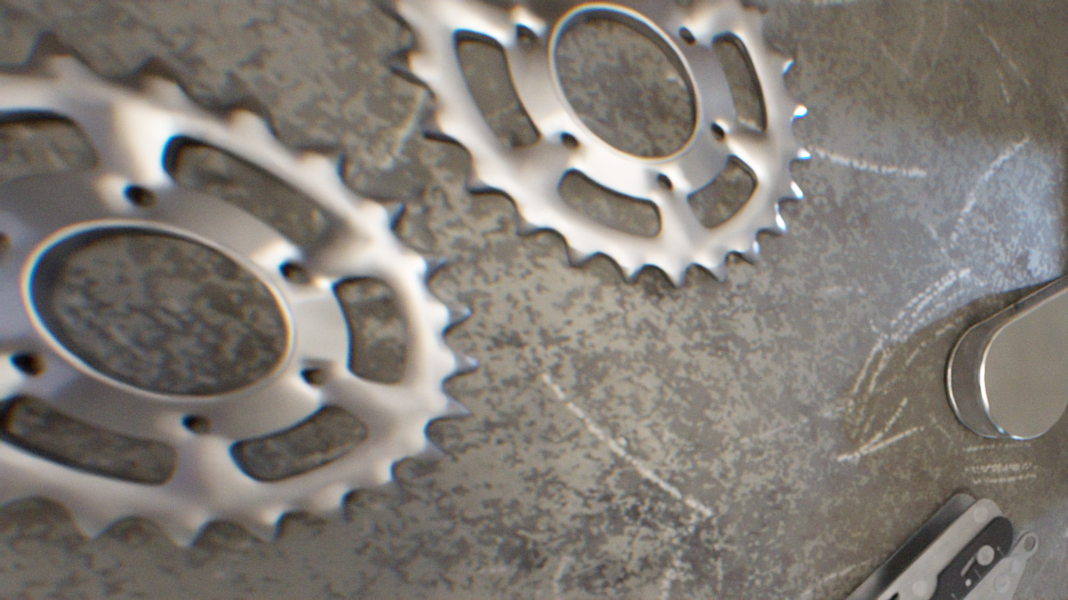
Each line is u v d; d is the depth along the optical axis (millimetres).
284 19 95
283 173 96
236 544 104
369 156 103
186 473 97
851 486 166
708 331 138
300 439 106
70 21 85
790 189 138
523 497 125
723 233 132
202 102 92
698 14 122
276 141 95
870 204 153
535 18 108
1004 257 179
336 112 100
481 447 120
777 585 160
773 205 137
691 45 122
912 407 172
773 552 158
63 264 89
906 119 154
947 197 165
